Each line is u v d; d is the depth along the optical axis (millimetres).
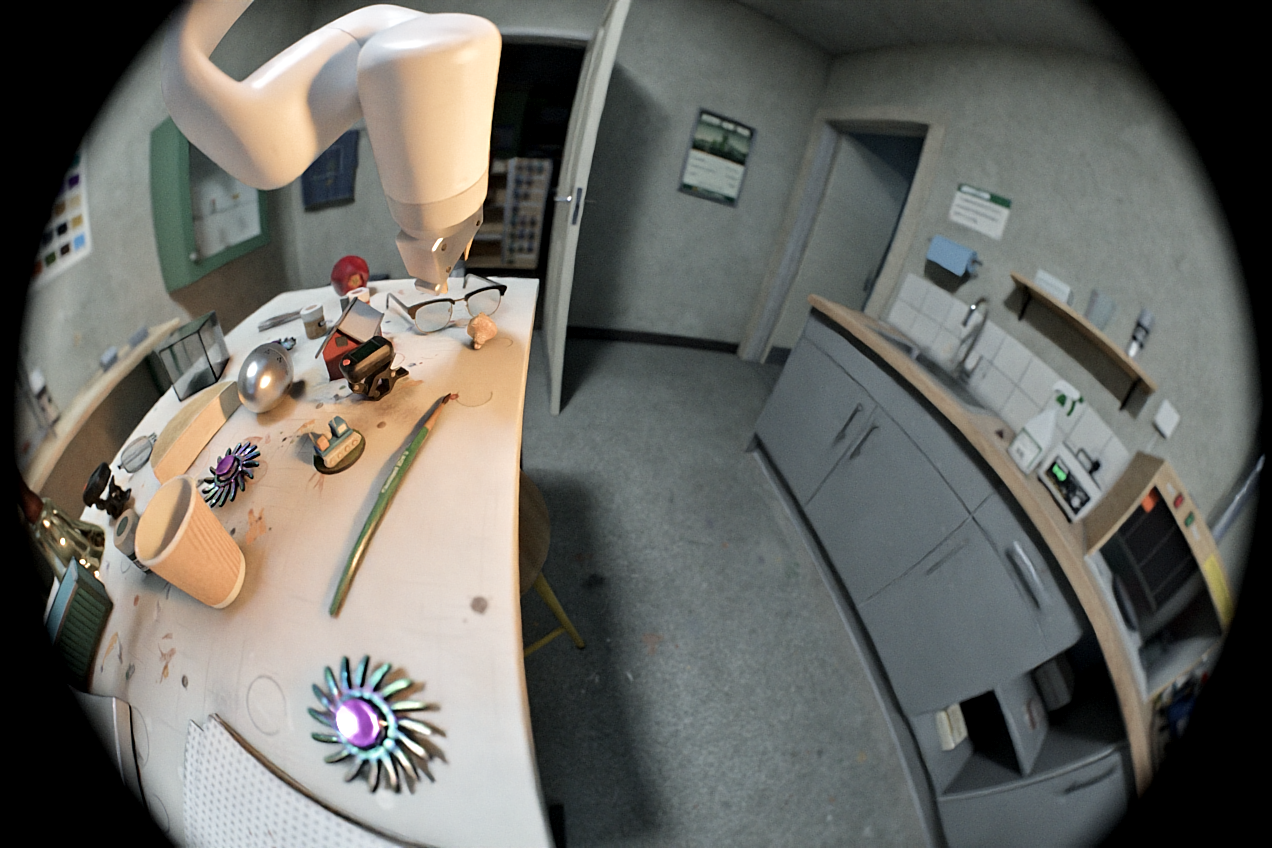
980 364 868
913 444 794
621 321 2352
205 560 58
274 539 116
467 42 62
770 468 1607
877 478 927
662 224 1924
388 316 355
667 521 1299
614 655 852
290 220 1070
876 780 479
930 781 359
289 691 63
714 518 1354
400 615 123
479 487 200
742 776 568
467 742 87
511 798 72
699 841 393
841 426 1098
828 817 407
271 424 175
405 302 396
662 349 2497
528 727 108
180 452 91
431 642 119
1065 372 485
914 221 1050
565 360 2090
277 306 337
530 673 752
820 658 899
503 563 165
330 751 53
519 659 130
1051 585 291
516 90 2946
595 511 1267
